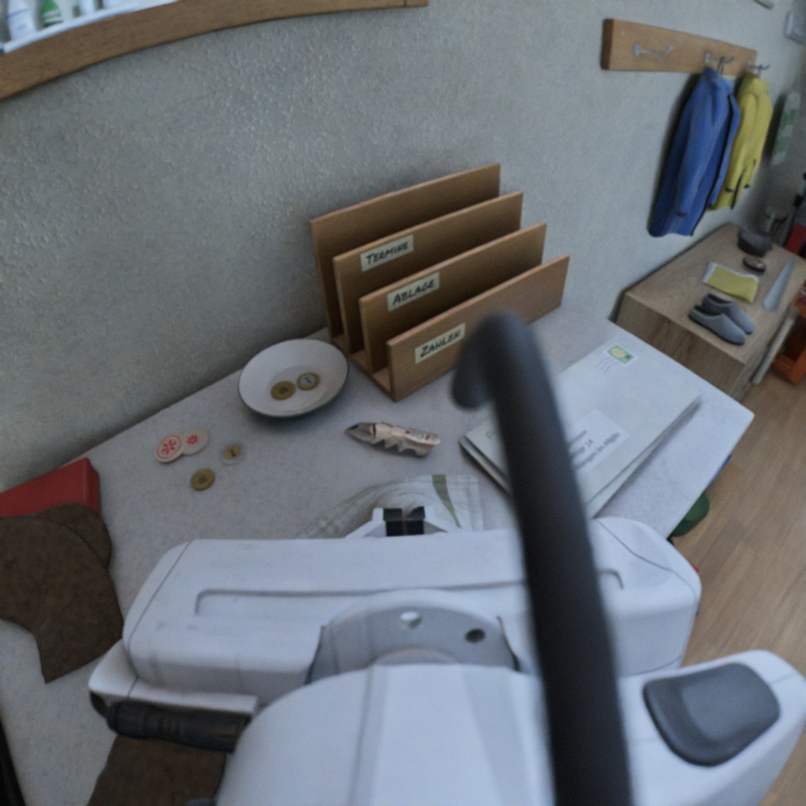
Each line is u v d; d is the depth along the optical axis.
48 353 0.354
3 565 0.279
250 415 0.431
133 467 0.394
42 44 0.208
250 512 0.355
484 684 0.071
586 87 0.564
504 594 0.138
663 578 0.121
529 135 0.558
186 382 0.467
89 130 0.279
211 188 0.370
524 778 0.051
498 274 0.474
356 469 0.379
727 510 1.171
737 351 0.832
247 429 0.419
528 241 0.473
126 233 0.345
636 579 0.130
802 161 1.348
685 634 0.111
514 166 0.576
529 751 0.058
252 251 0.431
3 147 0.244
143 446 0.412
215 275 0.421
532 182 0.616
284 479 0.376
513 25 0.437
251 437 0.412
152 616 0.127
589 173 0.686
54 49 0.216
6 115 0.233
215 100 0.325
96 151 0.292
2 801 0.176
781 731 0.054
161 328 0.416
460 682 0.072
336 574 0.153
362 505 0.336
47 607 0.284
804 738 0.676
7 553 0.283
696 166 0.739
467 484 0.358
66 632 0.275
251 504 0.360
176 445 0.403
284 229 0.438
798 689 0.061
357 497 0.355
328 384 0.440
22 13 0.192
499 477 0.351
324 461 0.387
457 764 0.054
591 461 0.346
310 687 0.077
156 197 0.344
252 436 0.412
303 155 0.403
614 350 0.437
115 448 0.413
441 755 0.056
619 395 0.393
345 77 0.377
